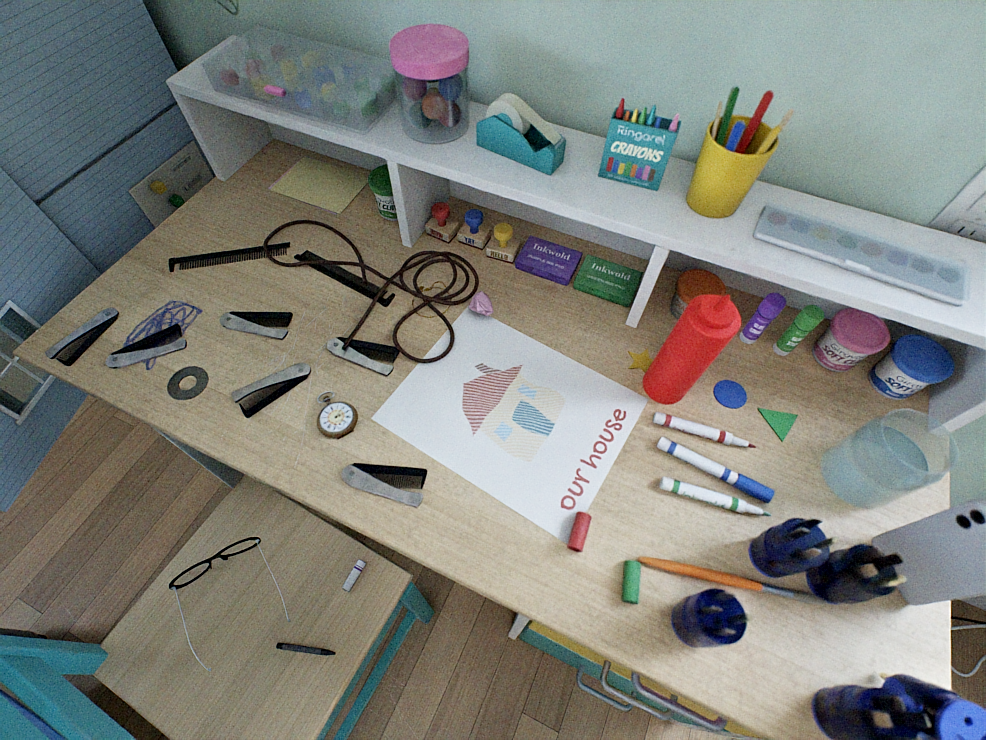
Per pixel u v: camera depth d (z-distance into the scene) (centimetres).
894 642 50.3
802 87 54.1
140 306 71.8
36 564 121.9
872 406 64.1
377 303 72.3
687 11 53.2
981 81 47.6
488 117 61.2
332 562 82.5
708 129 52.4
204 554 83.1
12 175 71.9
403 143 64.8
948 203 56.5
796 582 53.2
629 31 57.0
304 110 68.5
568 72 63.5
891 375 62.4
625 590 51.4
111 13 75.6
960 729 38.8
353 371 66.4
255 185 85.5
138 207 90.4
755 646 50.0
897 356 60.7
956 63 47.4
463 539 55.3
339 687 73.5
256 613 78.5
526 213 80.1
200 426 62.1
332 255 77.2
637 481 58.8
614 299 71.9
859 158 57.0
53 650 65.9
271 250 77.3
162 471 134.3
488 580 53.1
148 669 74.5
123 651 75.7
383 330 69.9
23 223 73.6
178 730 70.7
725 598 45.2
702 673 48.8
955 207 56.2
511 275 75.3
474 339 69.1
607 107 64.8
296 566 82.2
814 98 54.4
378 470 58.9
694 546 55.0
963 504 44.5
